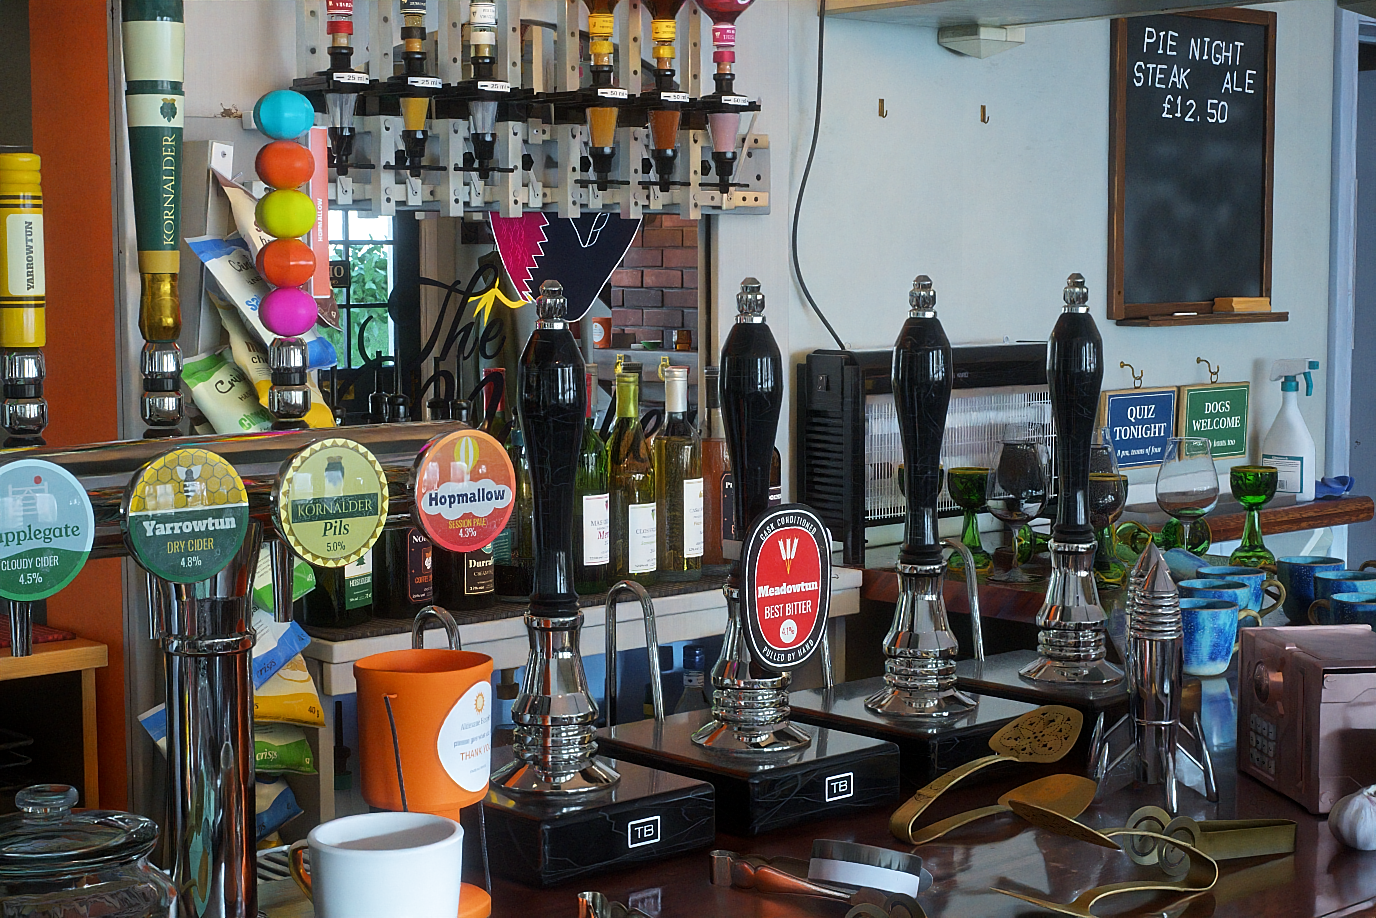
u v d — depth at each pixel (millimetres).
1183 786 2016
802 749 1919
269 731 2691
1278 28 4374
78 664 2754
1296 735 1941
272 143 1731
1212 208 4252
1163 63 4122
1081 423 2209
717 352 3393
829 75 3557
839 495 3473
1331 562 2933
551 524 1777
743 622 1880
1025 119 3883
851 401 3434
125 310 2735
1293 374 4311
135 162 1658
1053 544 2228
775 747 1909
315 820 2829
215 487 1463
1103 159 4035
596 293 3253
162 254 1664
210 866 1557
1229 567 2855
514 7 2989
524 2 3105
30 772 2886
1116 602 3079
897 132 3670
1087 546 2218
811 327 3566
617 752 1949
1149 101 4101
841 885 1651
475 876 1732
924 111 3710
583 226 3229
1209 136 4231
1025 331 3920
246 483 1541
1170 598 1923
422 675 1556
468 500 1601
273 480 1555
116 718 2818
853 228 3616
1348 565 5832
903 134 3680
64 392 2864
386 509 1554
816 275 3566
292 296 1739
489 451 1610
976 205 3812
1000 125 3840
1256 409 4407
